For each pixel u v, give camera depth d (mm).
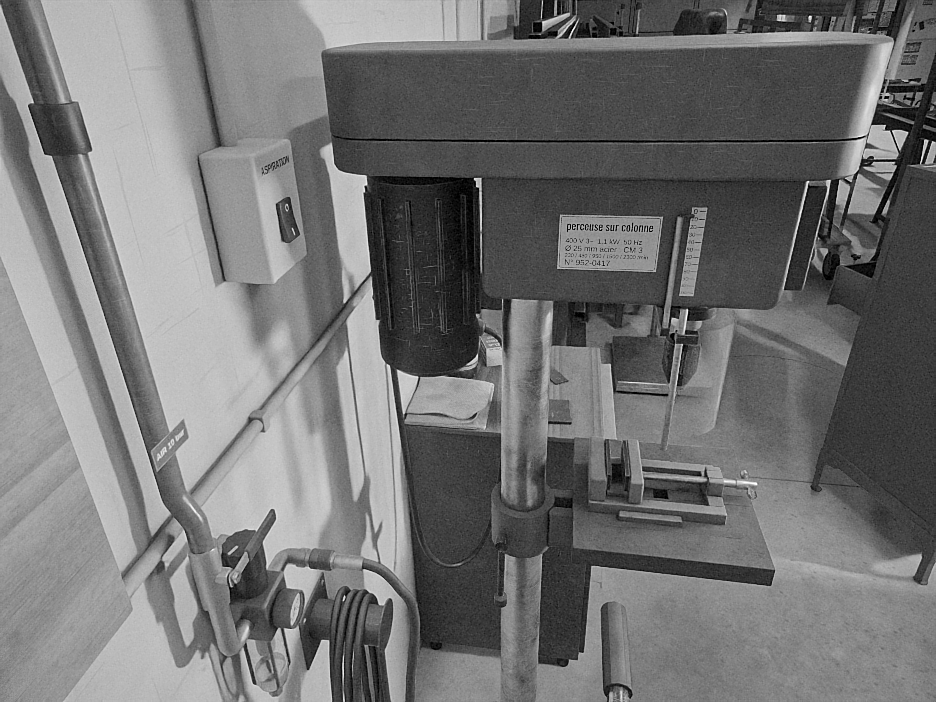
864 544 2287
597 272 864
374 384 1307
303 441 962
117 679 584
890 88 6890
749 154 731
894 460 2160
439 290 932
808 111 703
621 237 837
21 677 427
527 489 1115
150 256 591
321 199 979
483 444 1542
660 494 1136
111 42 532
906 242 2012
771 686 1821
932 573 2172
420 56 738
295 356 916
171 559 651
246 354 776
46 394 430
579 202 825
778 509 2447
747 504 1093
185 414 658
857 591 2108
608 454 1104
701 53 693
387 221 895
